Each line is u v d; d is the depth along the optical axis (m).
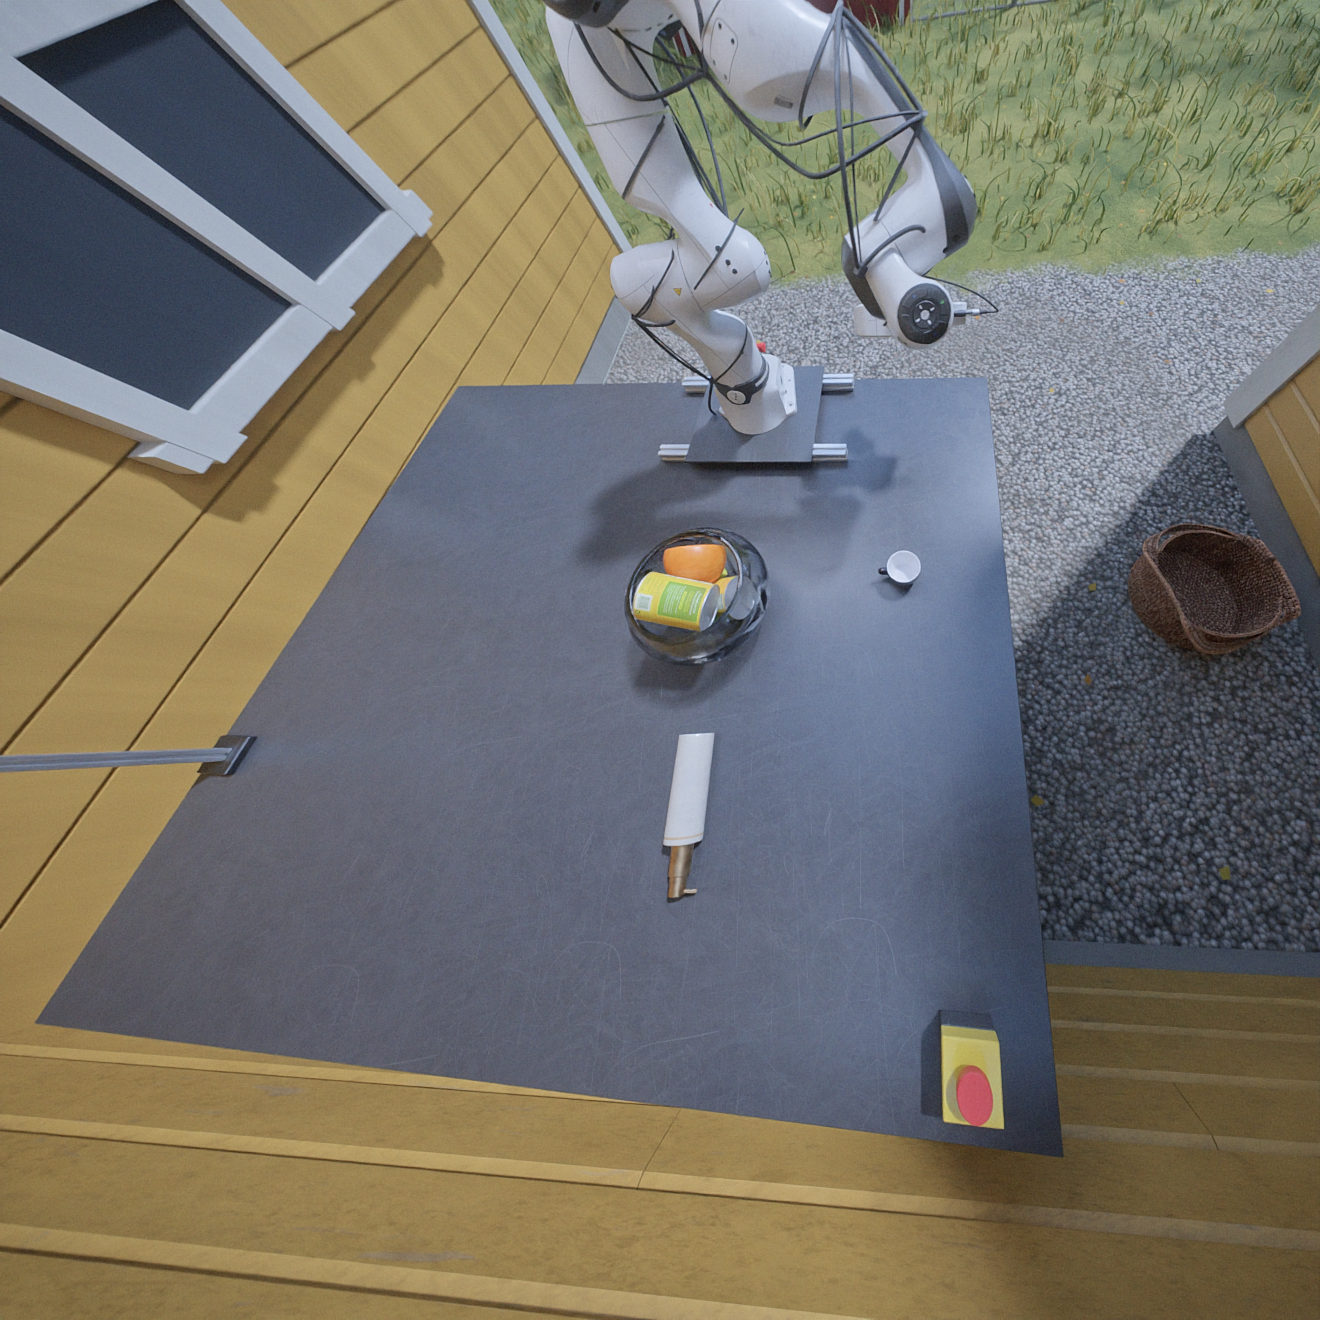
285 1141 0.601
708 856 0.638
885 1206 0.535
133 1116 0.634
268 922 0.637
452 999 0.584
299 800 0.711
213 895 0.658
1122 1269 0.471
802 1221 0.512
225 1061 0.738
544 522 0.933
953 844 0.624
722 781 0.682
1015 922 0.580
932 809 0.645
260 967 0.614
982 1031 0.510
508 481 0.993
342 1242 0.485
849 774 0.674
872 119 0.442
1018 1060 0.522
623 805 0.676
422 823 0.683
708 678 0.757
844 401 1.035
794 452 0.929
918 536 0.856
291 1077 0.716
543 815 0.677
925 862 0.617
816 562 0.845
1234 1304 0.444
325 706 0.780
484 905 0.629
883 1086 0.520
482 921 0.621
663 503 0.935
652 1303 0.440
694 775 0.643
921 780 0.664
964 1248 0.488
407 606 0.862
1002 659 0.737
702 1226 0.506
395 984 0.595
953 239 0.517
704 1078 0.533
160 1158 0.574
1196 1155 0.598
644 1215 0.516
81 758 0.611
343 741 0.750
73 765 0.605
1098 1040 0.816
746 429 0.951
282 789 0.721
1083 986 0.985
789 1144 0.606
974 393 1.018
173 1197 0.528
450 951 0.607
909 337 0.529
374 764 0.729
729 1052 0.542
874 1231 0.503
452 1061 0.556
